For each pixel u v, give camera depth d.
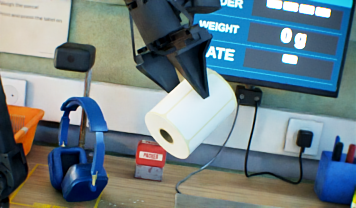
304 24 1.114
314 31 1.117
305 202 1.235
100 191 1.073
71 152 1.119
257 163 1.380
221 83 0.758
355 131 1.329
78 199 1.070
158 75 0.809
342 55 1.127
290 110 1.339
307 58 1.133
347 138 1.335
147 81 1.371
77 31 1.346
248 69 1.146
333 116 1.345
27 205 1.028
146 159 1.225
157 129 0.766
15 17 1.335
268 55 1.136
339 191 1.242
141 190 1.179
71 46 1.044
